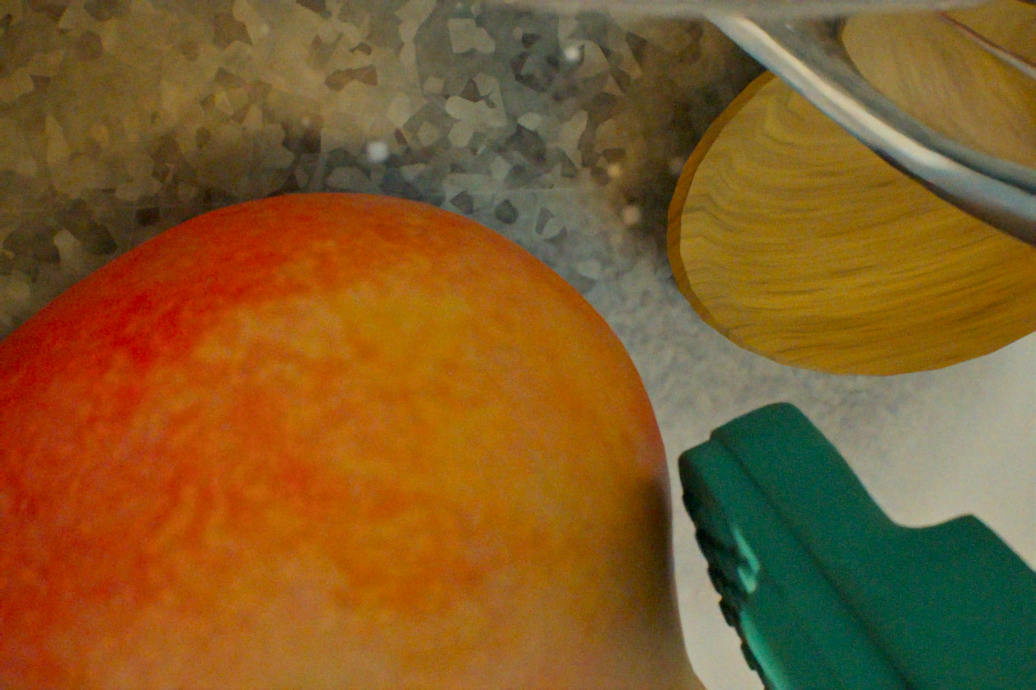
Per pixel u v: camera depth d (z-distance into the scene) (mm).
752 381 171
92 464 82
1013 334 164
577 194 156
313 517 80
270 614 79
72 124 137
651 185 158
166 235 103
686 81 156
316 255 93
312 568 80
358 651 80
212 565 79
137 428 83
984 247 167
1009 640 65
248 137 143
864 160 161
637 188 158
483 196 153
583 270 159
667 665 98
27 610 80
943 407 180
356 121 146
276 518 80
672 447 170
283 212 100
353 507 81
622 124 155
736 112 144
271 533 80
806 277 160
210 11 138
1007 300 166
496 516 85
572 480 90
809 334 158
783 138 153
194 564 79
